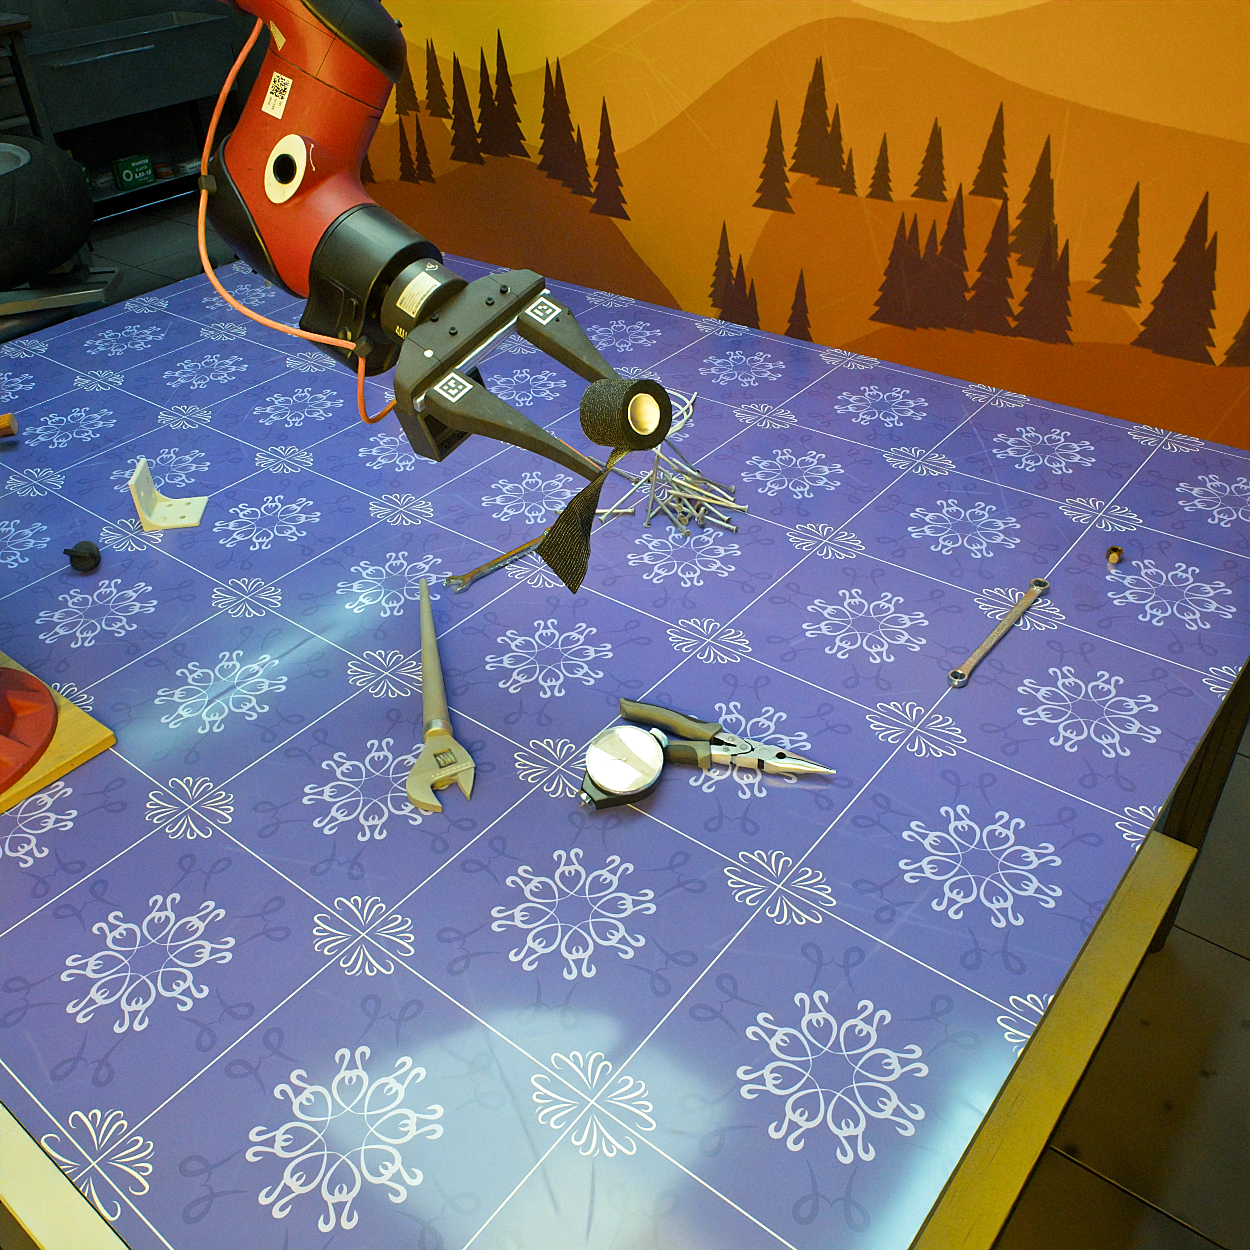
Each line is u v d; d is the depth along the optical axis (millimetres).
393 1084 712
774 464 1334
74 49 4322
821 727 962
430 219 1987
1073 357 1388
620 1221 638
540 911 817
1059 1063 1303
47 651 1098
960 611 1086
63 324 1805
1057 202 1311
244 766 954
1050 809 875
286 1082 716
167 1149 683
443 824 890
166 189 5230
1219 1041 1575
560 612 1113
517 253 1895
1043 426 1381
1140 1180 1426
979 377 1480
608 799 883
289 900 835
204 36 4704
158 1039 745
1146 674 999
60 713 1000
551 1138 679
